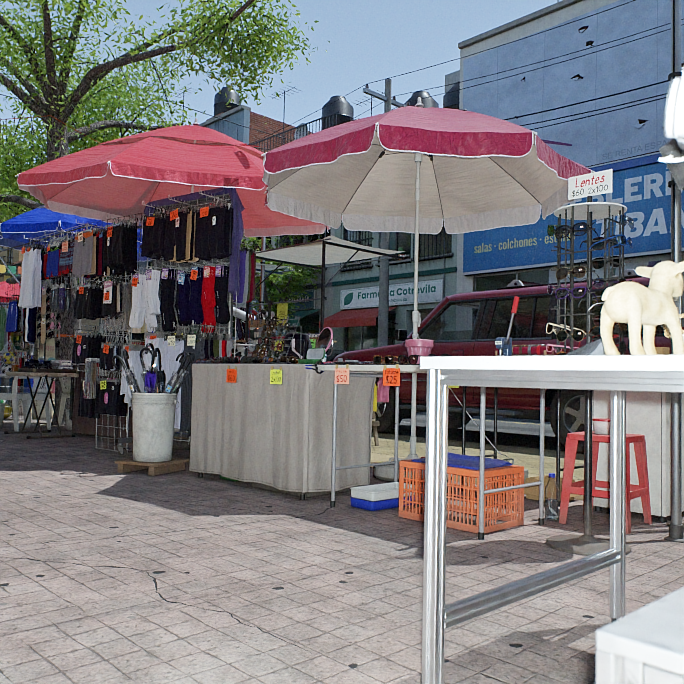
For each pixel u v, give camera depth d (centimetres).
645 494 340.5
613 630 61.0
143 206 755.6
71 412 769.5
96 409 602.3
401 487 347.5
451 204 576.9
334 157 399.3
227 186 522.7
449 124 398.9
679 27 319.6
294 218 743.2
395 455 406.6
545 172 487.7
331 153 402.3
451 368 138.0
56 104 922.8
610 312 121.2
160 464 469.3
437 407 141.2
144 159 521.5
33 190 603.7
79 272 625.8
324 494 408.3
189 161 535.5
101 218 725.9
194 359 511.6
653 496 352.6
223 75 828.8
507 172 524.7
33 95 900.9
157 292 570.5
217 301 530.2
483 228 569.0
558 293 309.7
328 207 569.5
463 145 385.0
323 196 553.4
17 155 1106.1
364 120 442.5
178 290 557.1
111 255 600.4
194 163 534.2
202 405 460.6
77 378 741.3
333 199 562.4
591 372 118.1
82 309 621.2
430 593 141.0
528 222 546.9
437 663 139.2
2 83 874.5
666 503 348.9
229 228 527.5
